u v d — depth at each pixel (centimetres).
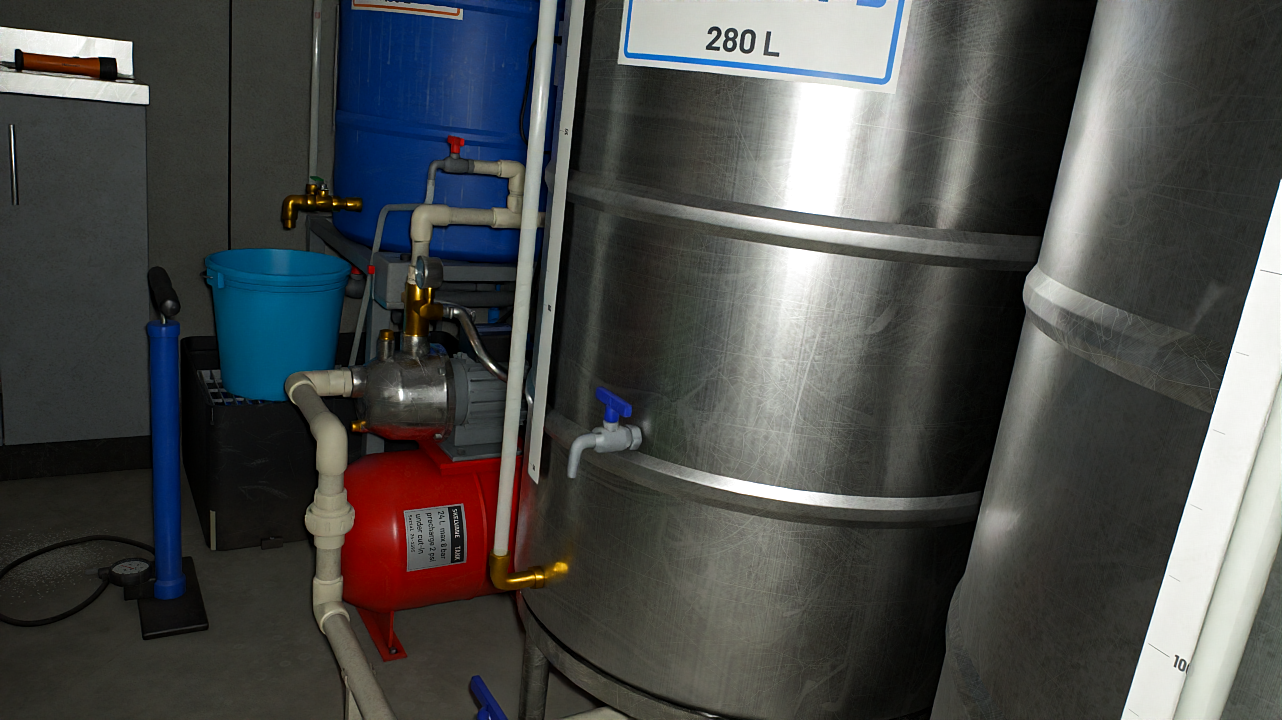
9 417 188.3
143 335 196.8
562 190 93.8
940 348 82.5
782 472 84.6
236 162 244.3
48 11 214.4
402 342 149.9
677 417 86.5
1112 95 50.3
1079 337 50.0
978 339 83.7
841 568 87.1
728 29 77.5
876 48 74.6
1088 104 54.0
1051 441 52.7
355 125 184.2
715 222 80.7
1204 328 42.3
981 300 82.5
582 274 92.2
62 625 150.7
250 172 246.7
